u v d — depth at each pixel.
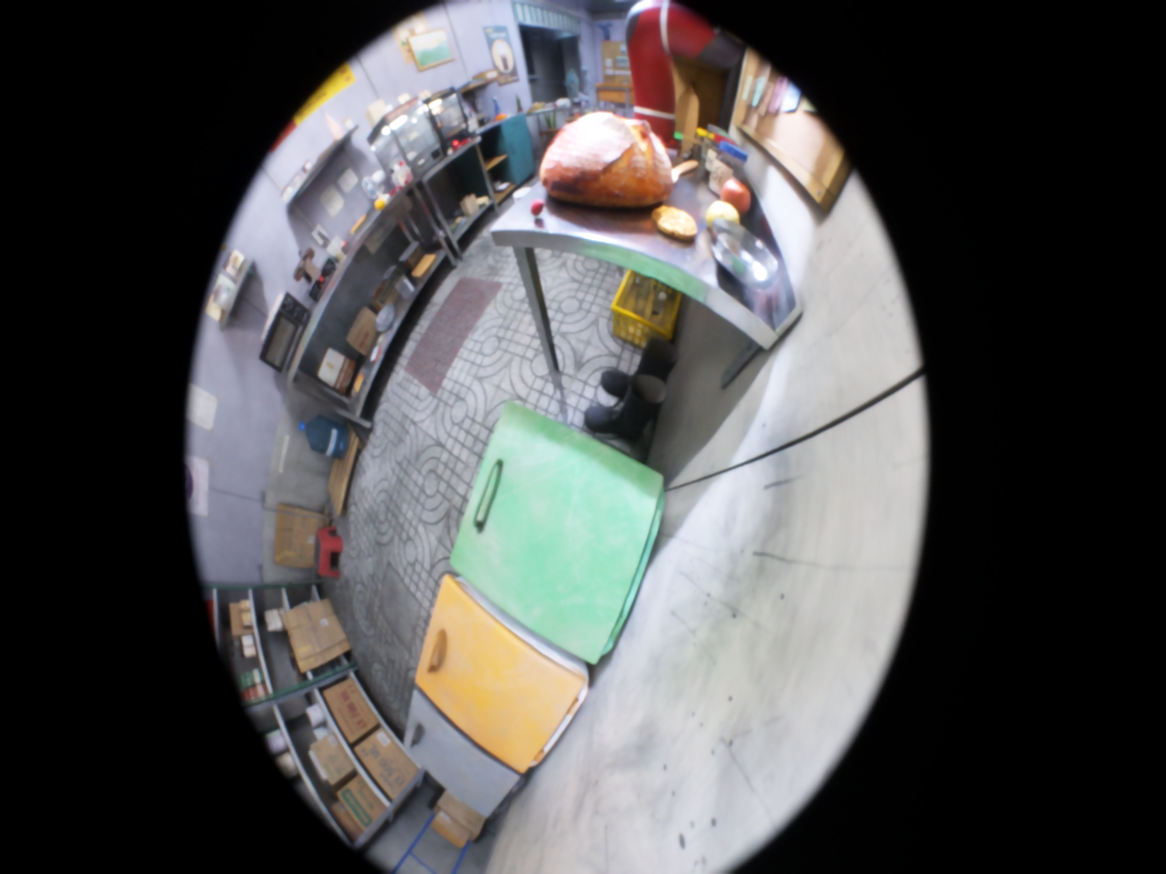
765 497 0.145
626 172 0.166
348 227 0.690
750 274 0.133
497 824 0.480
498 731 0.285
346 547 1.130
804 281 0.092
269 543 0.571
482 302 1.288
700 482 0.322
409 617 0.939
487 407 1.106
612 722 0.226
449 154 0.791
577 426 1.004
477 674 0.322
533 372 1.101
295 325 0.501
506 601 0.348
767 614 0.093
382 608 0.976
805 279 0.089
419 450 1.138
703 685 0.122
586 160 0.166
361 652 0.926
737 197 0.162
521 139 1.269
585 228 0.218
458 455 1.080
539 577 0.349
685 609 0.223
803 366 0.107
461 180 1.339
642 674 0.238
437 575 0.967
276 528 0.662
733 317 0.182
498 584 0.357
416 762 0.591
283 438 0.711
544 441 0.396
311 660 0.526
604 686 0.333
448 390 1.183
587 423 0.965
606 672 0.365
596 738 0.232
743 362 0.236
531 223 0.239
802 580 0.070
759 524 0.144
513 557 0.363
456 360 1.221
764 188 0.130
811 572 0.064
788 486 0.114
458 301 1.348
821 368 0.081
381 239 0.755
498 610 0.383
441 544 0.998
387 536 1.069
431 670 0.319
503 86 0.825
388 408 1.278
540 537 0.363
